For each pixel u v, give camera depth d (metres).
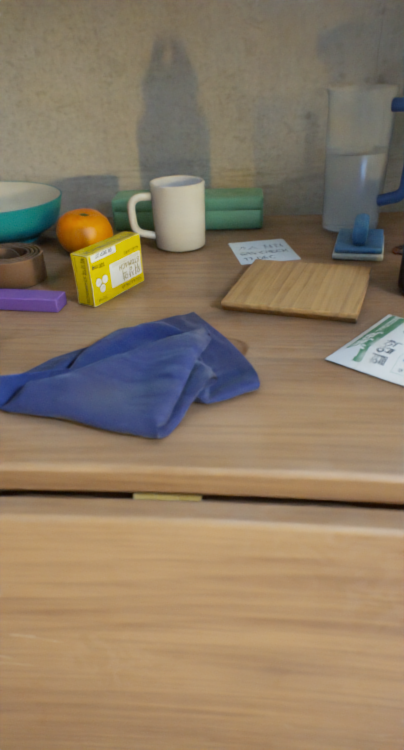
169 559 0.417
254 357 0.553
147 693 0.494
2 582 0.442
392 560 0.397
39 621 0.461
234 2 0.896
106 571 0.428
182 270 0.778
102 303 0.683
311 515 0.400
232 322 0.626
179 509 0.409
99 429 0.457
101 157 1.018
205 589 0.428
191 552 0.411
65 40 0.940
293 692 0.475
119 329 0.575
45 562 0.429
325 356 0.550
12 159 1.035
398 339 0.545
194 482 0.414
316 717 0.487
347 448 0.425
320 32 0.904
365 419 0.457
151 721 0.511
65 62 0.954
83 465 0.419
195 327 0.608
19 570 0.435
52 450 0.435
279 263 0.746
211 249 0.853
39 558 0.427
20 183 0.999
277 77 0.936
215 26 0.912
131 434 0.449
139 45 0.933
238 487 0.412
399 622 0.425
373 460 0.412
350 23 0.896
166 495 0.420
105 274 0.676
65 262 0.820
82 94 0.974
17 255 0.766
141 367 0.504
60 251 0.865
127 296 0.702
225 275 0.755
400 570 0.400
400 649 0.438
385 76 0.925
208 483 0.413
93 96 0.973
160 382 0.476
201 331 0.554
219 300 0.682
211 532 0.400
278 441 0.435
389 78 0.925
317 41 0.910
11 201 1.008
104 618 0.454
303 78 0.934
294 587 0.419
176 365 0.491
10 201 1.008
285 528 0.393
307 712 0.485
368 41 0.905
